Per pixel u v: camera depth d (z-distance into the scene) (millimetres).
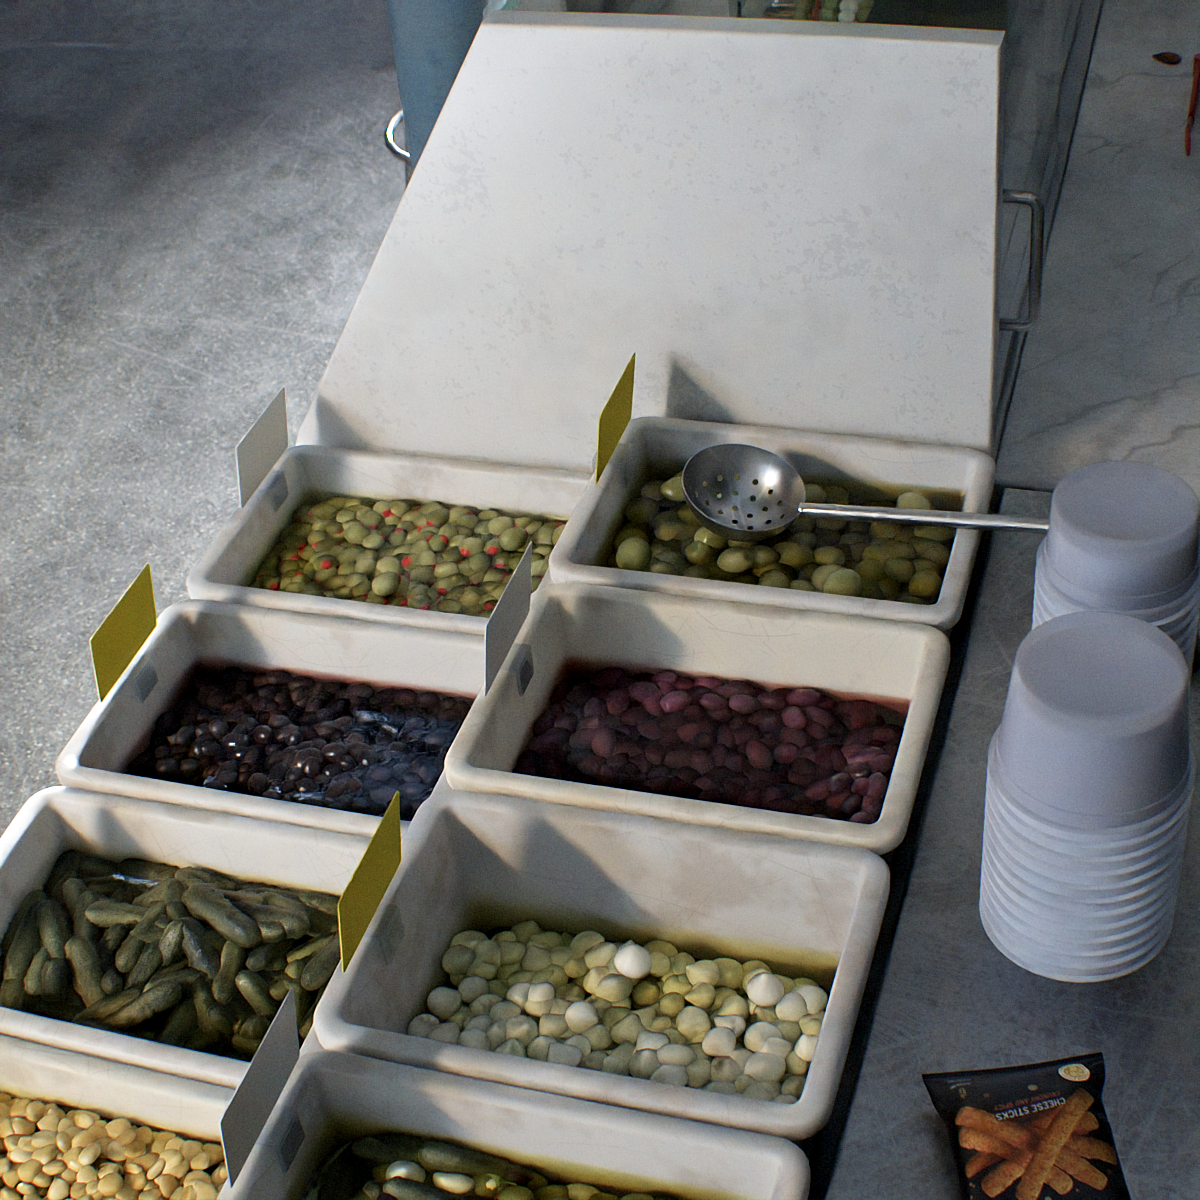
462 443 1636
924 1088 1062
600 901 1226
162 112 4475
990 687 1316
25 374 3571
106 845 1352
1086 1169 967
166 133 4376
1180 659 1167
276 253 3849
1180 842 1081
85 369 3563
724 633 1351
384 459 1636
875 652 1322
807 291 1448
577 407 1577
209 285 3771
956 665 1489
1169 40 2138
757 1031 1141
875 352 1463
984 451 1488
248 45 4754
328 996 1102
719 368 1514
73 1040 1169
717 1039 1134
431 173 1480
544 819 1203
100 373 3545
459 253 1518
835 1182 1020
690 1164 1012
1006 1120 994
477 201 1484
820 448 1495
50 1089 1167
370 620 1477
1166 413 1554
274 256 3839
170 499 3198
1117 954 1102
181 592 2995
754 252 1440
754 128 1377
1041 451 1527
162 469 3272
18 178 4271
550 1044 1148
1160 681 1038
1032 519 1362
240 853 1313
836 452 1493
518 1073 1048
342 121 4325
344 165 4141
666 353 1520
